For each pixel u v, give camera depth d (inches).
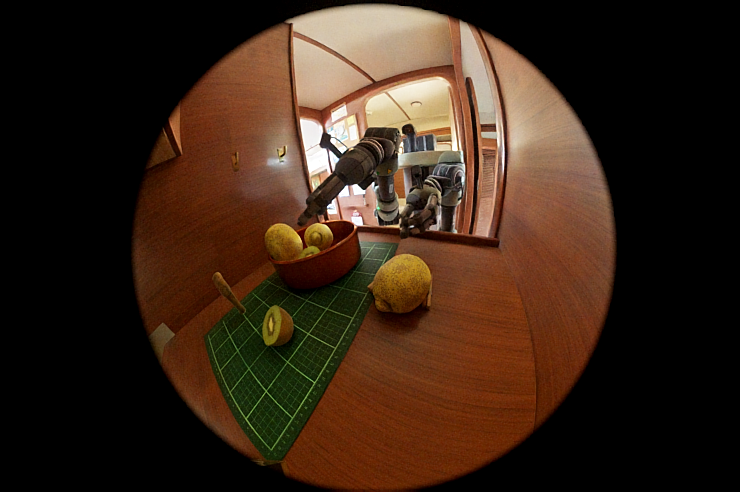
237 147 8.57
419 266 6.39
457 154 18.89
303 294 9.16
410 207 11.67
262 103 8.41
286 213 16.58
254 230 13.03
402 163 27.21
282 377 3.99
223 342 4.90
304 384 3.86
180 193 4.62
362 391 3.75
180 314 4.77
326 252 8.53
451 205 13.79
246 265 12.52
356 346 5.65
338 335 6.17
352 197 59.19
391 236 16.04
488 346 4.12
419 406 2.93
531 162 4.29
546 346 2.16
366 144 7.76
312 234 11.45
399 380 4.01
